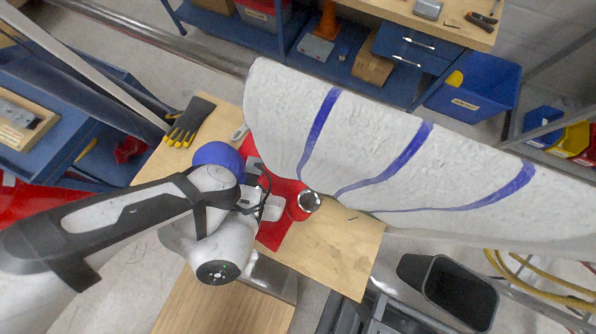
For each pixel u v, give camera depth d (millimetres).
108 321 1231
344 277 606
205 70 1794
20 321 148
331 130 169
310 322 1248
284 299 607
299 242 633
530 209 151
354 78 1554
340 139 170
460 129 1664
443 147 150
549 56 1399
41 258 151
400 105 1523
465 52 1004
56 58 471
